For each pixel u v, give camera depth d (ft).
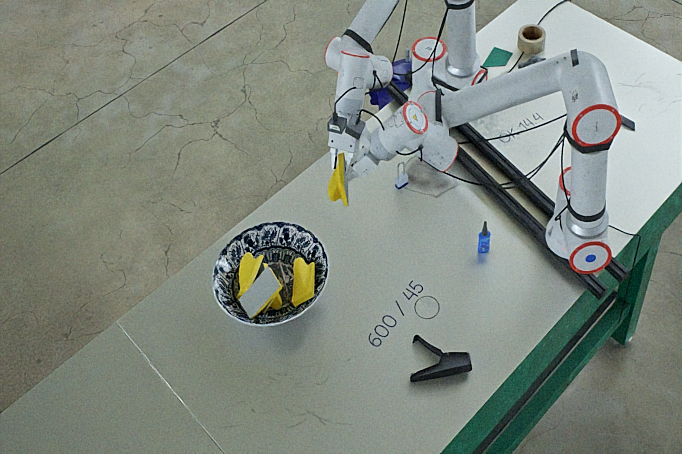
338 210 8.541
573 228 7.049
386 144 6.548
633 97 9.353
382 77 7.252
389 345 7.487
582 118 6.096
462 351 7.404
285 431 7.013
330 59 7.425
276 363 7.436
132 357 7.564
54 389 7.399
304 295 7.614
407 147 6.537
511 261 8.002
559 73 6.506
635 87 9.455
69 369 7.522
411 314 7.684
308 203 8.626
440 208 8.479
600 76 6.227
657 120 9.100
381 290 7.875
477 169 8.674
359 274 8.009
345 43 7.387
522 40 9.862
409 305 7.748
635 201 8.388
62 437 7.097
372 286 7.910
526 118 9.234
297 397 7.209
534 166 8.772
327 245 8.258
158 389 7.338
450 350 7.418
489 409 7.293
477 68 8.442
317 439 6.950
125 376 7.442
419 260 8.074
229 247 8.017
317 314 7.744
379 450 6.856
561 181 7.484
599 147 6.288
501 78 6.674
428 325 7.597
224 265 7.931
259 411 7.145
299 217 8.512
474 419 7.111
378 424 7.004
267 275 7.539
